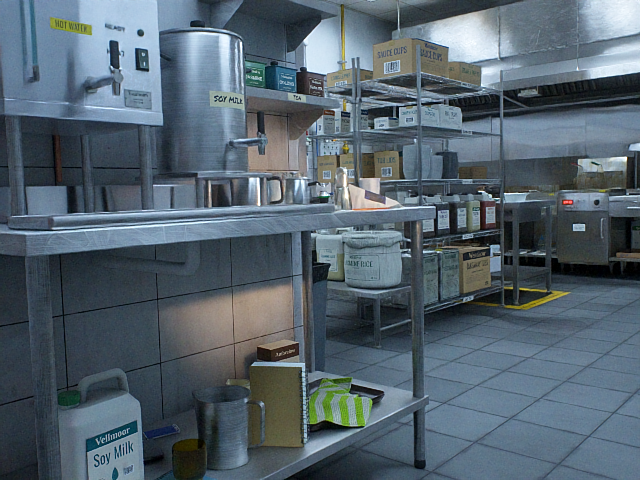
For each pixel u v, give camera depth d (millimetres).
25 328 1622
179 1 1952
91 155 1648
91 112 1332
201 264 2048
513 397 2726
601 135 6999
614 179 6442
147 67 1420
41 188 1608
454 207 4292
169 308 1958
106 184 1783
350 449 2222
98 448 1320
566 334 3856
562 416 2486
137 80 1414
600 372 3056
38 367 1084
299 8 2093
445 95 4833
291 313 2379
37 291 1075
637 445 2192
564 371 3088
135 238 1178
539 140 7461
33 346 1083
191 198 1968
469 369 3165
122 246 1158
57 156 1642
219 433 1526
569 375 3021
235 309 2165
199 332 2050
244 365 2204
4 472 1593
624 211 6002
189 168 1607
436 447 2220
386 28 8496
